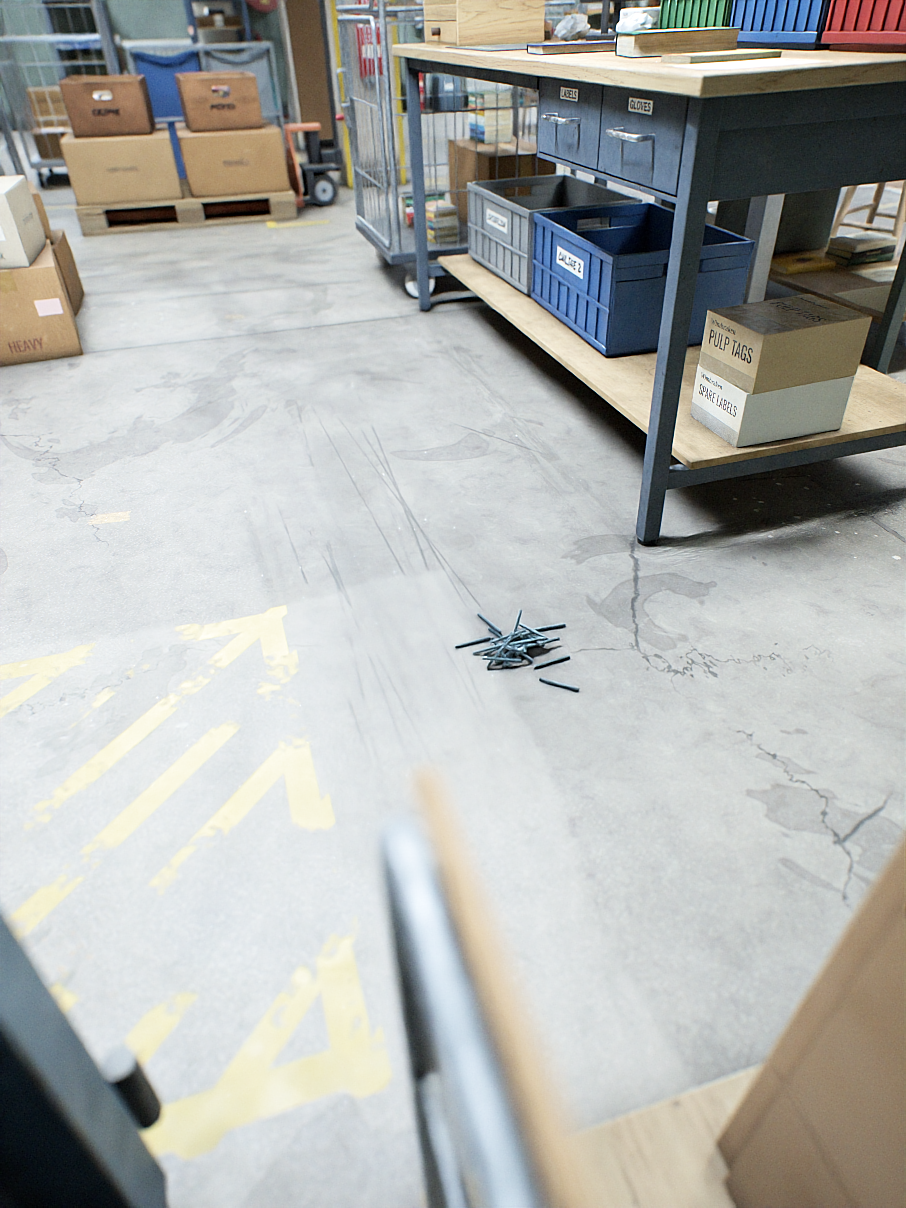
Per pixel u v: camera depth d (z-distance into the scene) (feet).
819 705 4.414
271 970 3.270
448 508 6.308
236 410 8.029
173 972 3.278
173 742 4.323
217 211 15.542
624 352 7.180
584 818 3.836
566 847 3.706
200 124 14.745
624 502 6.305
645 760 4.123
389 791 4.004
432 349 9.353
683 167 4.417
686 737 4.246
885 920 1.858
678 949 3.294
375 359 9.131
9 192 8.595
